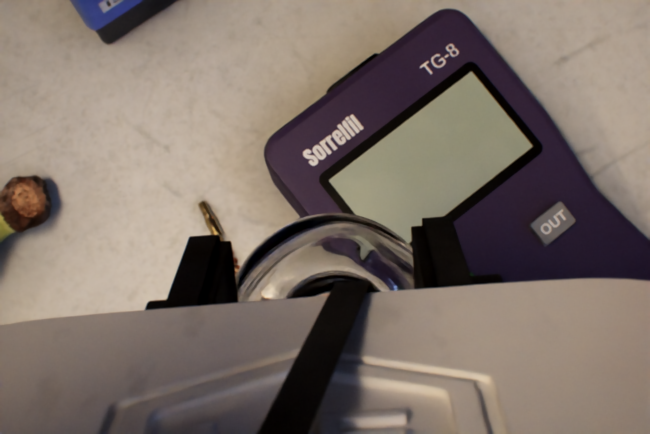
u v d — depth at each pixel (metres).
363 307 0.148
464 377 0.127
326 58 0.556
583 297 0.145
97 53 0.560
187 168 0.551
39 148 0.554
